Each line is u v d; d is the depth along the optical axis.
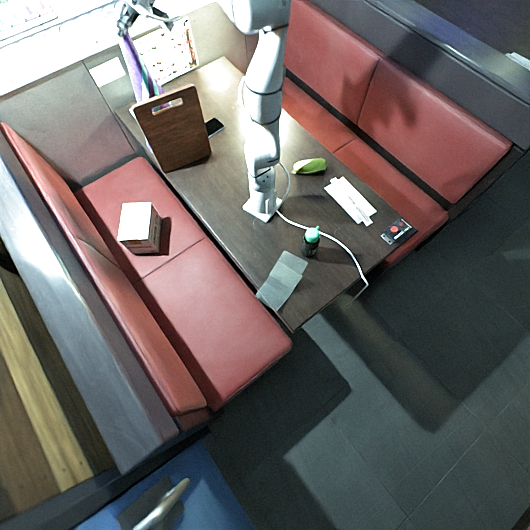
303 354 1.721
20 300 0.789
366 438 1.560
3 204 0.848
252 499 1.441
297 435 1.565
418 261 1.938
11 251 0.792
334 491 1.474
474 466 1.512
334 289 1.094
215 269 1.428
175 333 1.313
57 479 0.523
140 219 1.359
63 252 0.868
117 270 1.192
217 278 1.410
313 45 1.562
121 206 1.564
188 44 1.430
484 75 1.071
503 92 1.056
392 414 1.602
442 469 1.508
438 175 1.421
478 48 1.097
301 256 1.145
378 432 1.570
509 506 1.449
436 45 1.142
